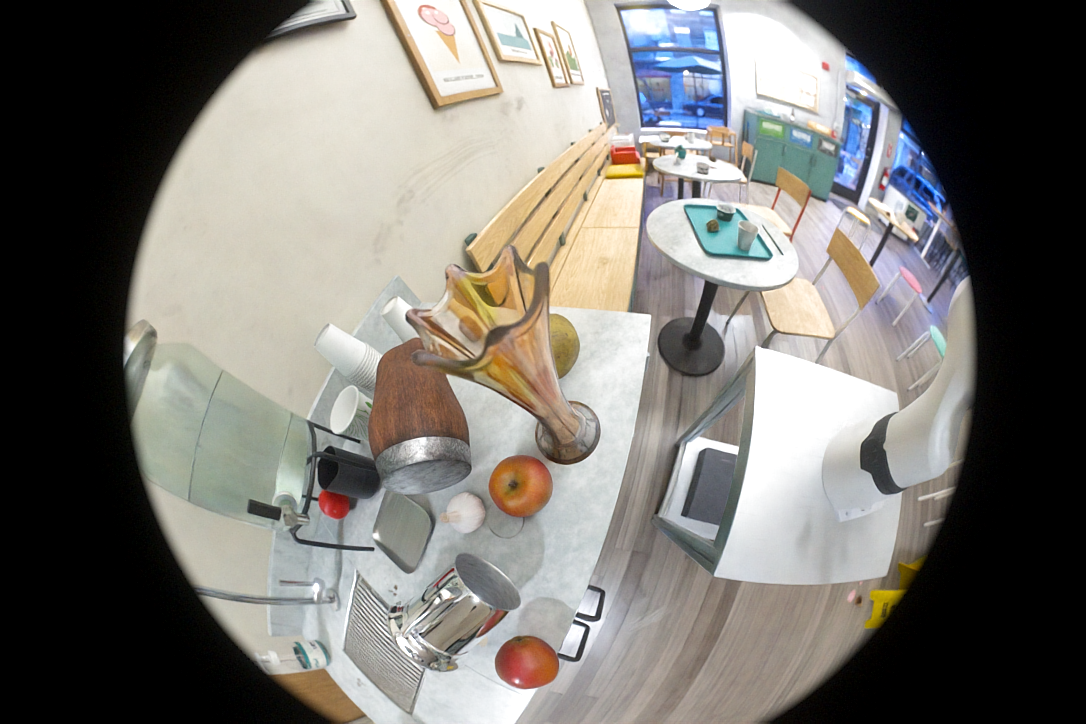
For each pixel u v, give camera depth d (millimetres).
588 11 1007
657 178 2623
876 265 950
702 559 263
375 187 376
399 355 283
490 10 292
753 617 406
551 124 1010
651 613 610
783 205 1782
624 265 1109
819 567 123
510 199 856
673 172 1024
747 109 1548
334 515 247
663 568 726
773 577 159
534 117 851
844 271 499
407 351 288
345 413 301
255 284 200
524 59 594
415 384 249
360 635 144
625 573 760
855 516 126
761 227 629
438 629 114
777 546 185
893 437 83
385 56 196
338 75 144
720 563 210
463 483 285
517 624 167
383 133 329
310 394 331
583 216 1484
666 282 1566
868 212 1286
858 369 757
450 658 101
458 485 285
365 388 353
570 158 1169
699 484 702
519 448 295
